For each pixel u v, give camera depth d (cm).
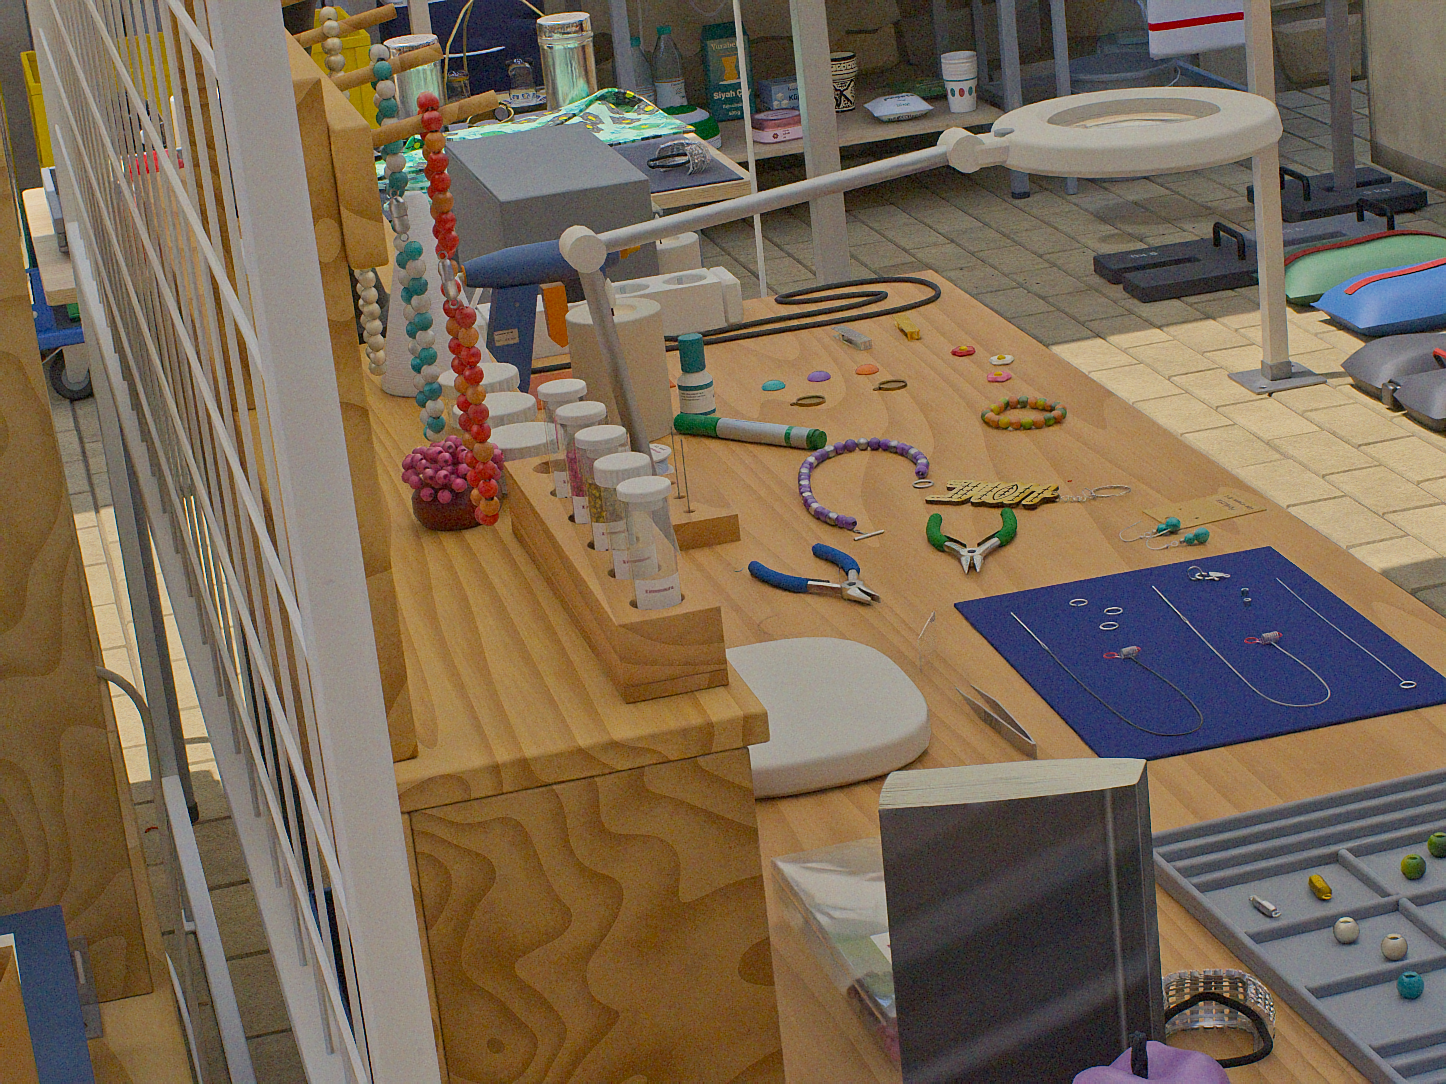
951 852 136.9
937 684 197.7
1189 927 162.4
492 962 142.2
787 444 247.4
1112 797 136.2
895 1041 152.0
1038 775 138.2
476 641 154.3
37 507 158.9
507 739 141.8
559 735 141.6
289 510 97.4
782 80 673.5
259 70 93.3
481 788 139.7
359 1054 126.4
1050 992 138.7
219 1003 297.3
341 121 132.2
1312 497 457.4
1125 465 234.9
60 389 578.2
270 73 93.4
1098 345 543.9
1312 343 531.5
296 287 95.3
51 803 163.4
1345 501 454.6
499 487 172.1
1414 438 478.0
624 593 147.0
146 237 176.5
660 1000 144.8
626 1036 144.9
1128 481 231.3
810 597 215.1
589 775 140.8
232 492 211.9
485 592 160.9
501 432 176.8
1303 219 603.1
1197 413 501.3
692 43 688.3
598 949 143.3
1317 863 165.8
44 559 159.8
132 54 162.5
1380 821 168.8
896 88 675.0
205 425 158.6
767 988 145.9
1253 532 218.1
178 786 349.4
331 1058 147.6
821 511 229.5
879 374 264.6
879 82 702.6
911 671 200.2
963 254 613.9
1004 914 137.7
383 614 138.5
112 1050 161.9
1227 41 644.3
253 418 196.3
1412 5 576.8
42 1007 148.4
